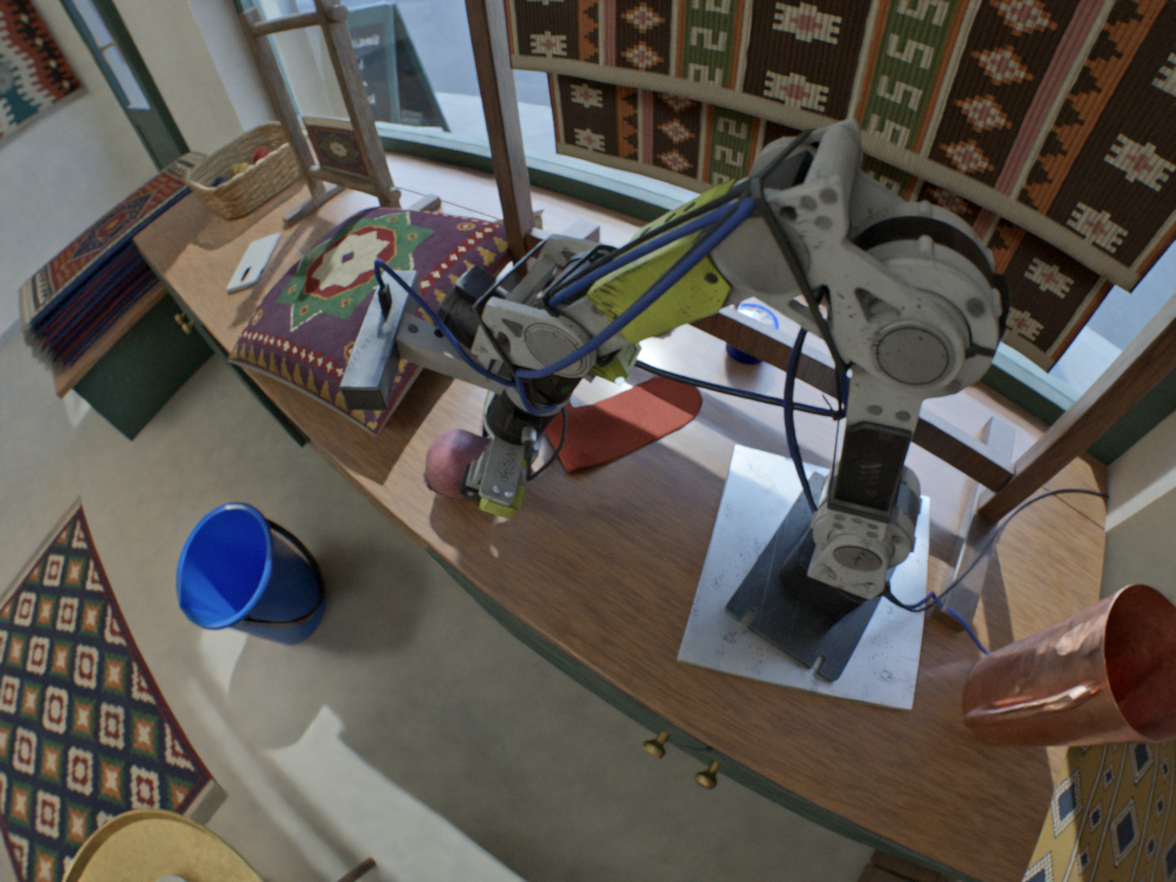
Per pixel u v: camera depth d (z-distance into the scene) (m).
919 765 0.365
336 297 0.550
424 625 1.005
